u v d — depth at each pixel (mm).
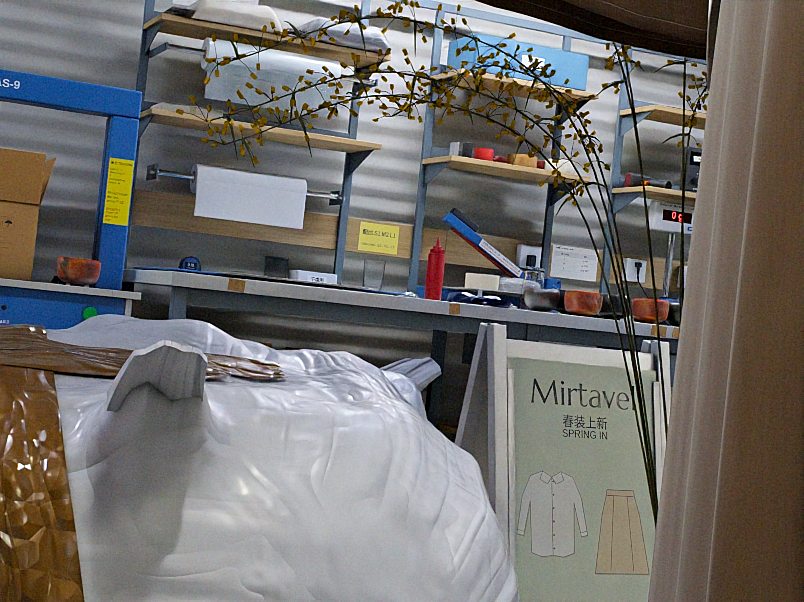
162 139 4828
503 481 2205
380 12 1379
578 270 5408
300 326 5044
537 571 2211
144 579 1017
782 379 719
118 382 995
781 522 715
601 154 5538
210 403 1091
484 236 5242
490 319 4477
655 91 5618
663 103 5649
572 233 5483
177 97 4847
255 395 1128
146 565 1017
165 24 4564
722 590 716
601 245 5546
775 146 731
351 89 5110
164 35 4830
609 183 5544
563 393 2293
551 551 2230
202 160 4883
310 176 5043
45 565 1010
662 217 5320
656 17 1294
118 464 1020
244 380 1256
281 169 5004
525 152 5394
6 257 4101
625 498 2316
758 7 827
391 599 1064
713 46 1082
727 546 718
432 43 5231
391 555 1073
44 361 1167
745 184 820
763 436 719
